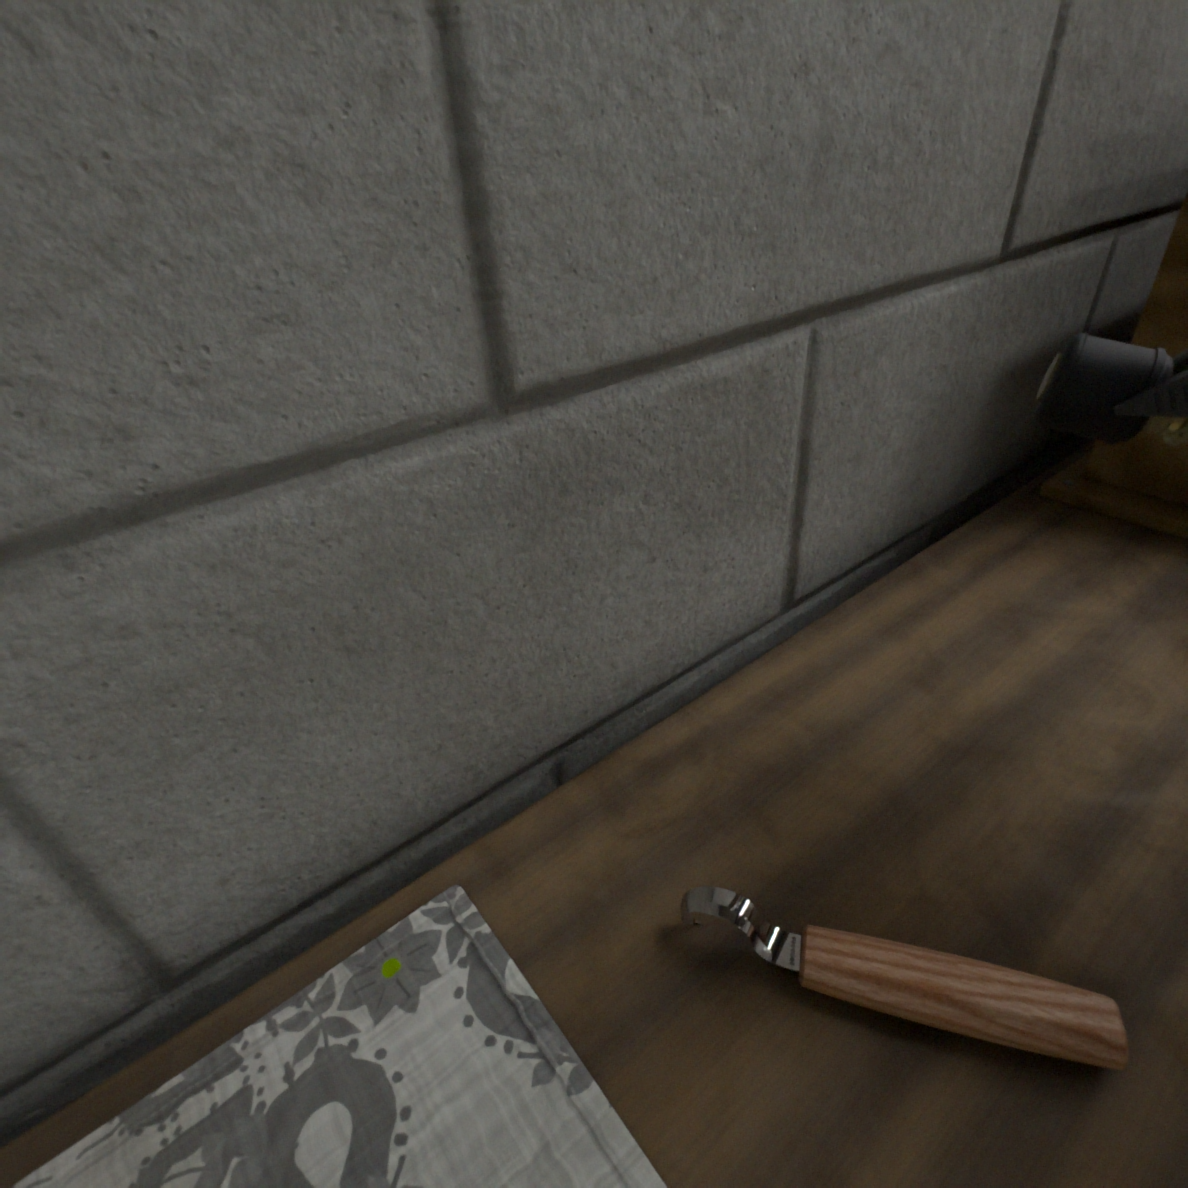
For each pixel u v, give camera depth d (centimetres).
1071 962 26.9
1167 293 49.9
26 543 19.2
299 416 22.1
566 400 28.9
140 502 20.4
